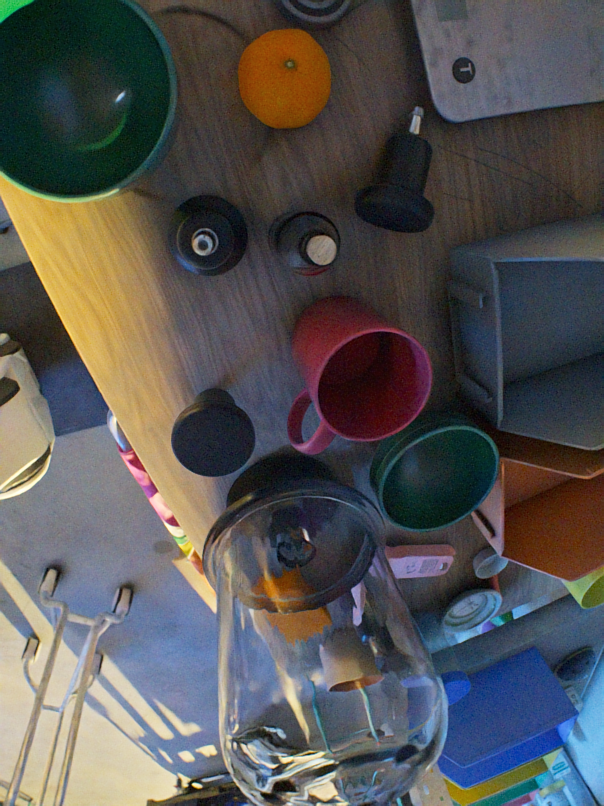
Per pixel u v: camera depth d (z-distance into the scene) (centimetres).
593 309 37.2
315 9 22.0
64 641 167.9
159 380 33.1
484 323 30.8
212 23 22.5
